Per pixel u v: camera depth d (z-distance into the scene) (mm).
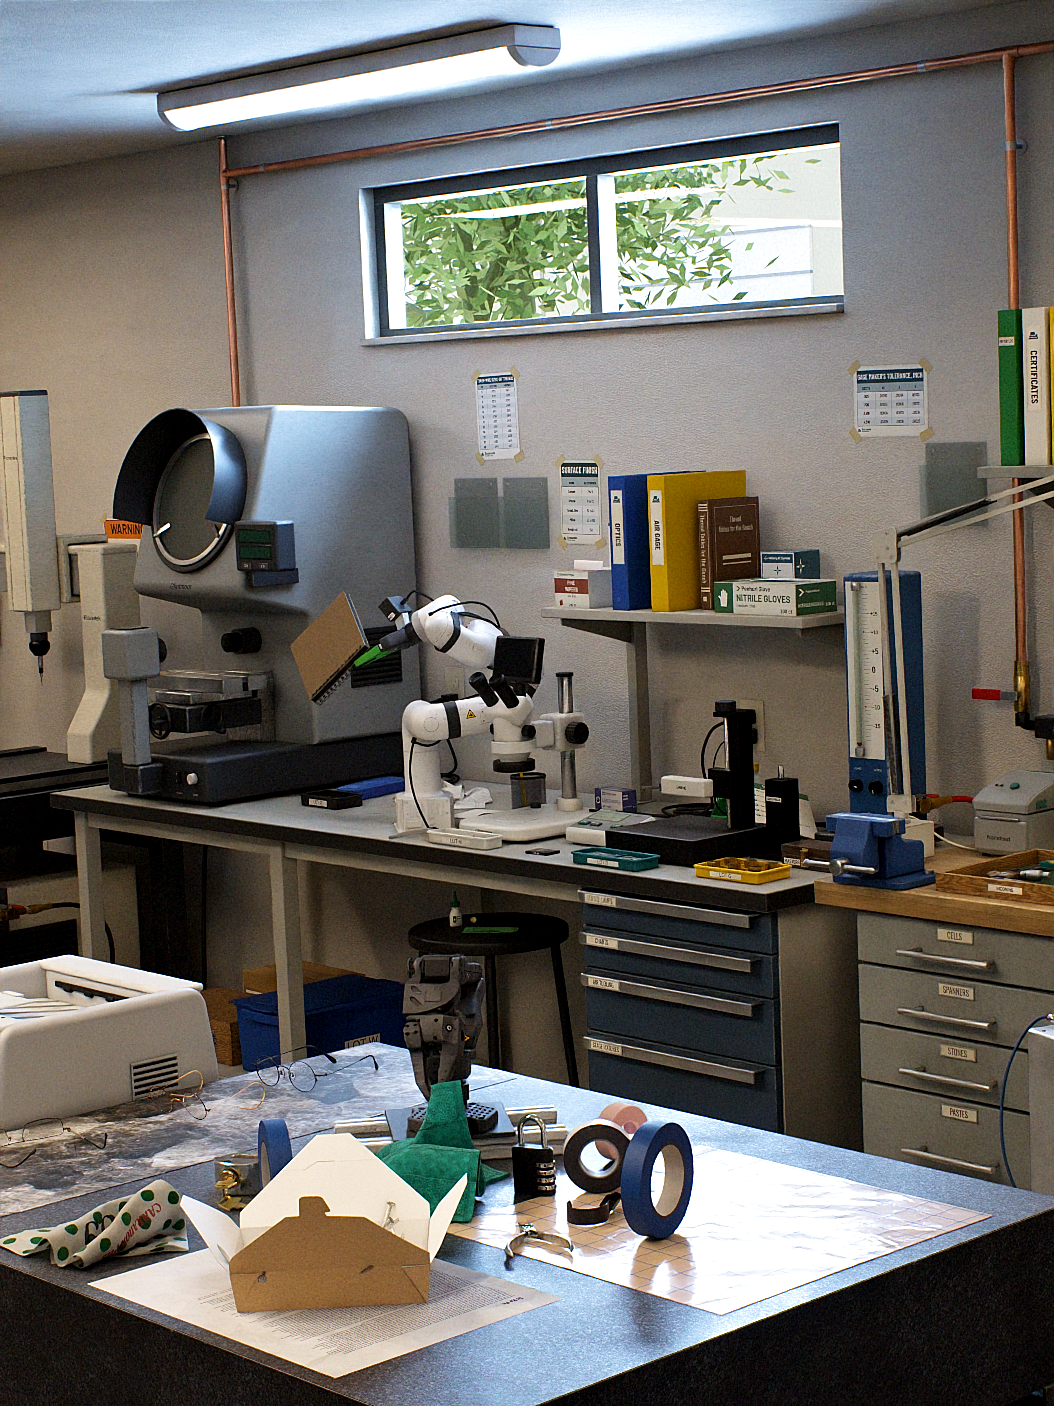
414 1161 3031
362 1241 2693
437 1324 2669
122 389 7698
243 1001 6556
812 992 5140
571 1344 2597
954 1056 4747
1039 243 5314
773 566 5723
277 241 7099
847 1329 2734
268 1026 6477
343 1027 6465
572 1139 3078
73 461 7923
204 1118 3492
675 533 5752
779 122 5776
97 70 5732
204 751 6533
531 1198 3082
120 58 5559
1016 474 5037
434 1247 2752
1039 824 5009
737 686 6044
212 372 7372
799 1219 2958
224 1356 2628
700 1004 5164
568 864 5414
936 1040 4776
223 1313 2729
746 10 5249
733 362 5948
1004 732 5505
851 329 5690
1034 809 4996
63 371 7911
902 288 5578
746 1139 3289
